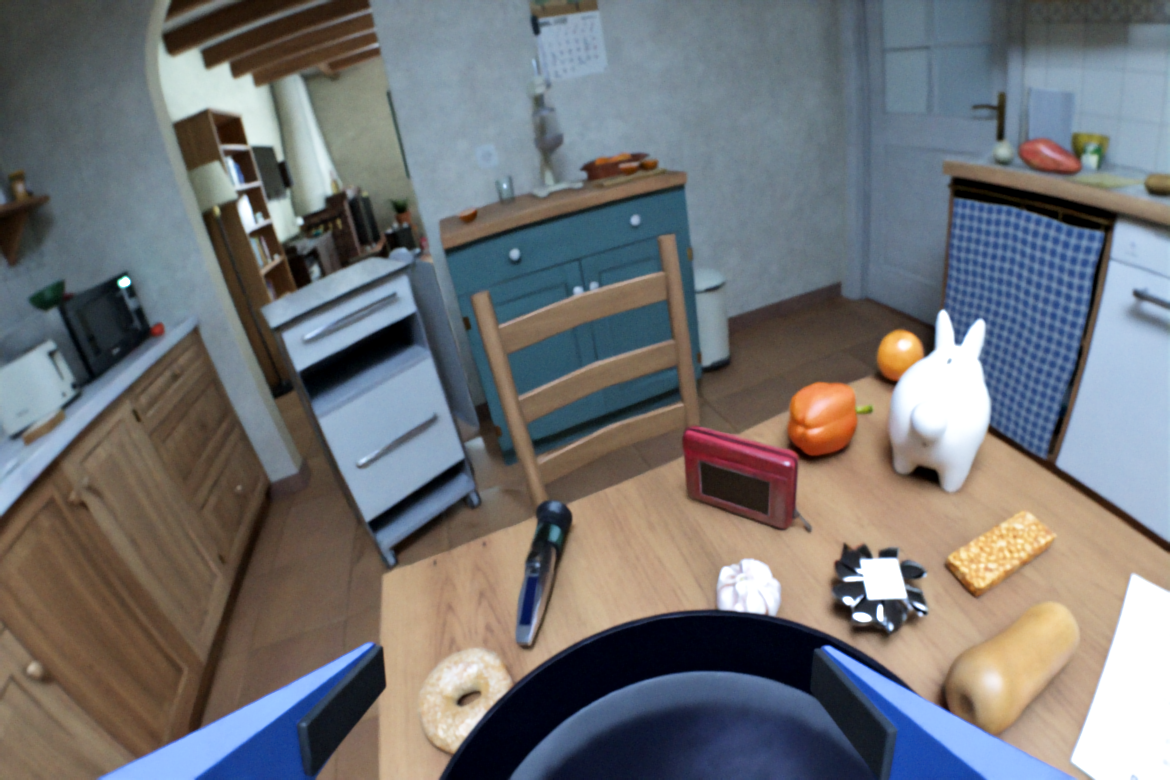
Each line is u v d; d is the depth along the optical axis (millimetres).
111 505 1029
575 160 2048
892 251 2463
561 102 1927
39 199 1162
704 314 2249
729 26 2007
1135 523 1039
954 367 452
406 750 353
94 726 734
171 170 1469
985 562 371
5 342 1045
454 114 1805
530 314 823
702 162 2243
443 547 1696
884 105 2171
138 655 961
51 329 1112
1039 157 1092
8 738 510
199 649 1225
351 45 4486
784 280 2676
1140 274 871
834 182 2534
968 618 349
